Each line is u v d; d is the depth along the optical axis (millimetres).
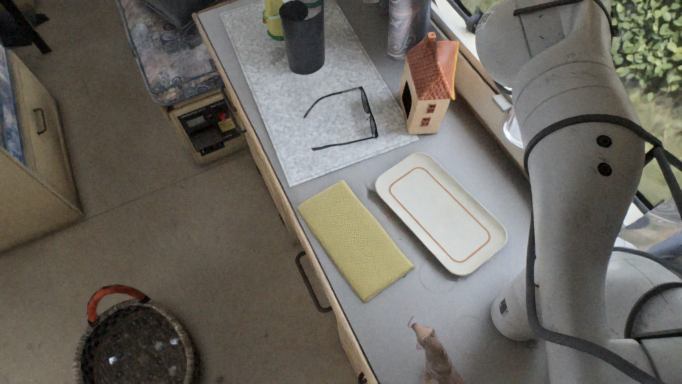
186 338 1479
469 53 951
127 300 1548
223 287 1682
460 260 869
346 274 859
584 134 261
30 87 1896
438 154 993
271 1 1089
